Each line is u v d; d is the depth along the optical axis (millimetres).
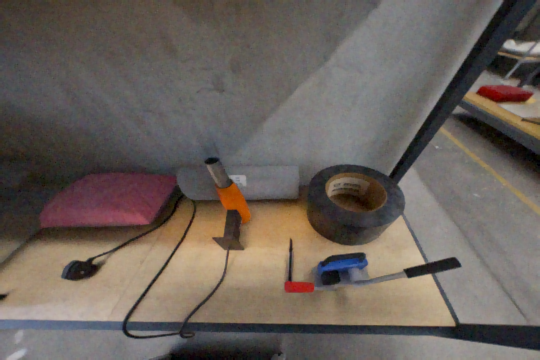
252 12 309
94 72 389
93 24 325
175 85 409
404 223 519
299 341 506
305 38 337
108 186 481
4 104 452
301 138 526
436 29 325
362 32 329
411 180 975
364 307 374
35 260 450
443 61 365
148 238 491
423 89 410
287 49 352
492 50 306
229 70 383
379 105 442
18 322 376
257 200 586
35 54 364
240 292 395
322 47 348
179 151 574
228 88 413
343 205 568
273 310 371
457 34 330
